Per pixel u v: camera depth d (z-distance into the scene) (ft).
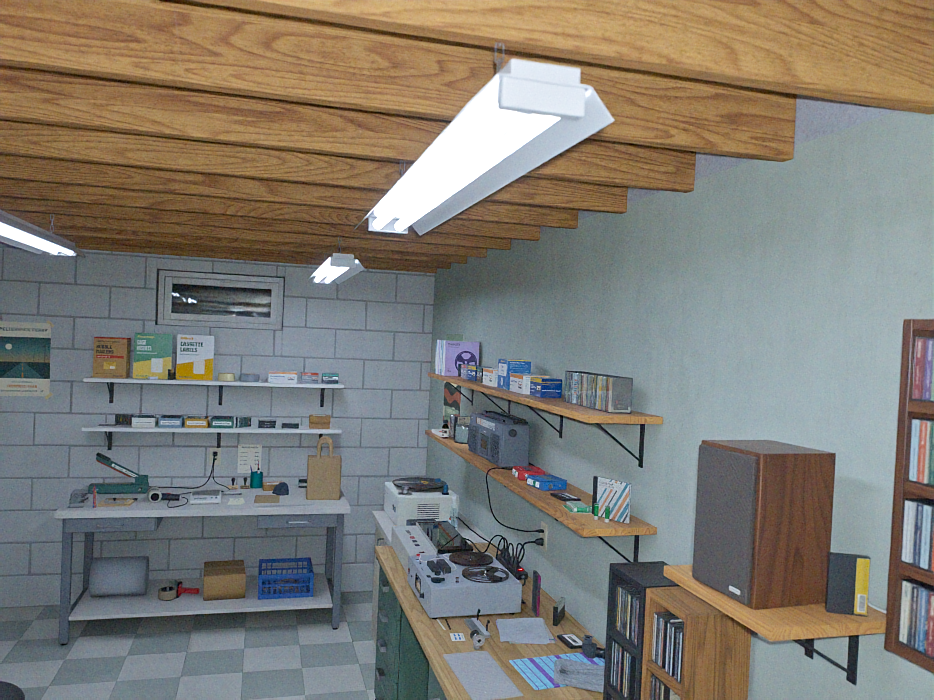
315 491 15.204
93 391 15.531
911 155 4.585
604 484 7.596
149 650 13.571
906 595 4.187
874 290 4.822
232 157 7.088
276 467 16.556
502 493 11.968
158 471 15.915
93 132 6.767
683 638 5.802
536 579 9.124
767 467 4.518
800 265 5.499
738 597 4.595
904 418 4.207
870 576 4.763
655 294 7.525
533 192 7.894
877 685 4.677
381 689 11.037
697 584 4.970
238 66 4.548
